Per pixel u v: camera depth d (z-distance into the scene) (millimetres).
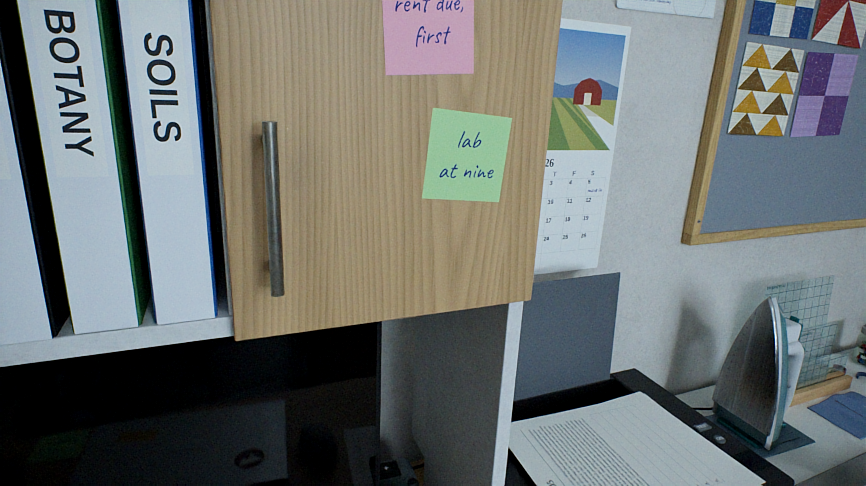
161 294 387
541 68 443
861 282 1347
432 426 760
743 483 647
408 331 826
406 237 438
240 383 530
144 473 516
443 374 704
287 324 417
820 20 970
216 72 346
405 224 434
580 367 855
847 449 965
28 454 467
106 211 357
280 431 564
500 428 569
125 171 371
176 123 359
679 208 994
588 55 809
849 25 1007
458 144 432
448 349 682
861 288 1355
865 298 1379
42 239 353
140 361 484
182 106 357
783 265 1185
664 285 1040
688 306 1089
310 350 551
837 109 1066
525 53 433
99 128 342
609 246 949
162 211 371
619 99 858
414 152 419
